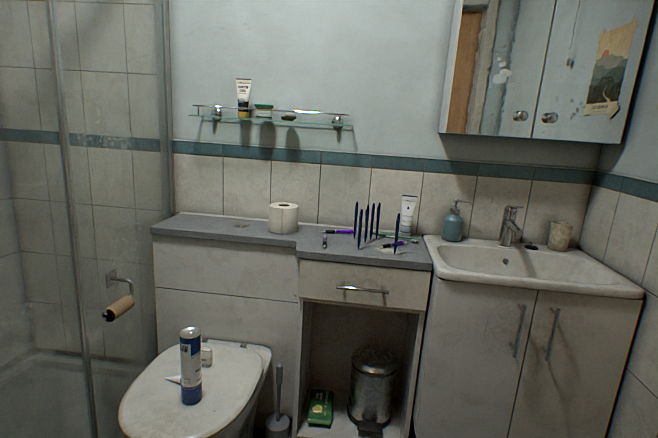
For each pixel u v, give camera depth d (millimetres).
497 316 1177
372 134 1495
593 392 1198
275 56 1470
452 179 1495
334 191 1560
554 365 1192
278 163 1559
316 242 1373
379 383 1482
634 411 1126
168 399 1120
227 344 1497
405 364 1549
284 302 1457
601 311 1136
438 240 1472
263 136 1546
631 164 1242
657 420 1040
